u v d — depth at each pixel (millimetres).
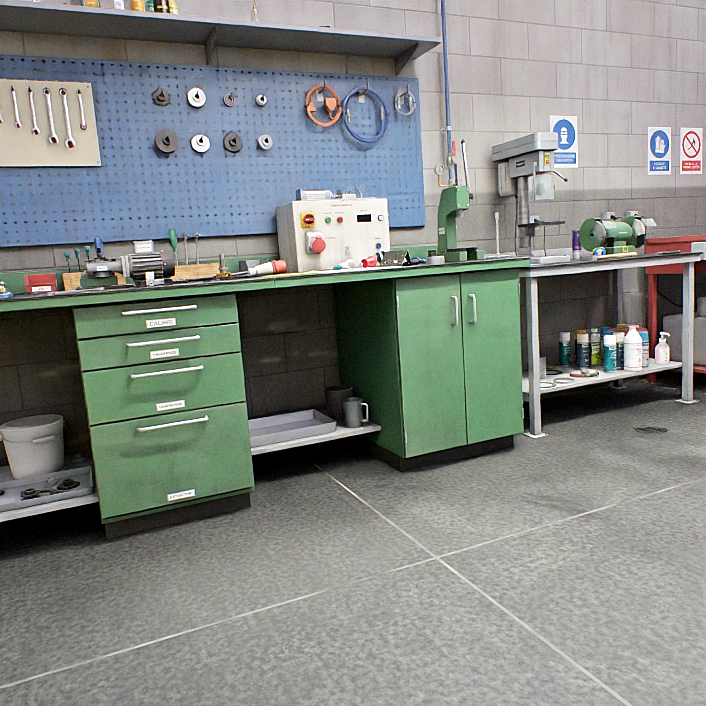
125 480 2206
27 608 1828
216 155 2887
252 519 2353
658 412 3397
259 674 1459
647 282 4133
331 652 1522
